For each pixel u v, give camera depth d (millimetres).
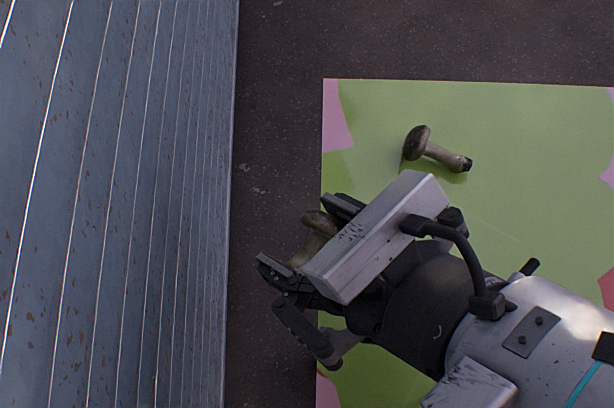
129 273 638
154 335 720
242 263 1425
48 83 434
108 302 559
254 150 1558
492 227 638
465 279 447
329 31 1728
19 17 385
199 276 1061
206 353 1097
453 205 650
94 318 525
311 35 1723
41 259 414
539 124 693
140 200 686
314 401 1284
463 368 393
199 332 1033
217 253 1271
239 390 1297
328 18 1750
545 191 655
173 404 817
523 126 692
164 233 791
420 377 571
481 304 400
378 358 580
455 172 667
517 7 1765
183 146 927
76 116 481
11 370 364
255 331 1354
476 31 1724
